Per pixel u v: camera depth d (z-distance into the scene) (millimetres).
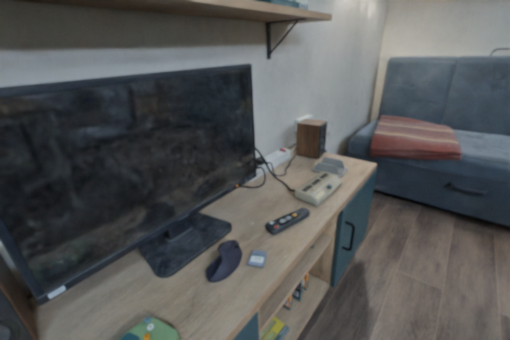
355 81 1987
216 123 715
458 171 1502
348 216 964
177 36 749
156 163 596
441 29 2005
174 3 555
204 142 696
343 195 930
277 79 1183
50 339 492
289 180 1048
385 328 1005
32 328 483
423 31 2077
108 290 589
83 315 535
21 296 503
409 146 1615
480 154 1453
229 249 616
